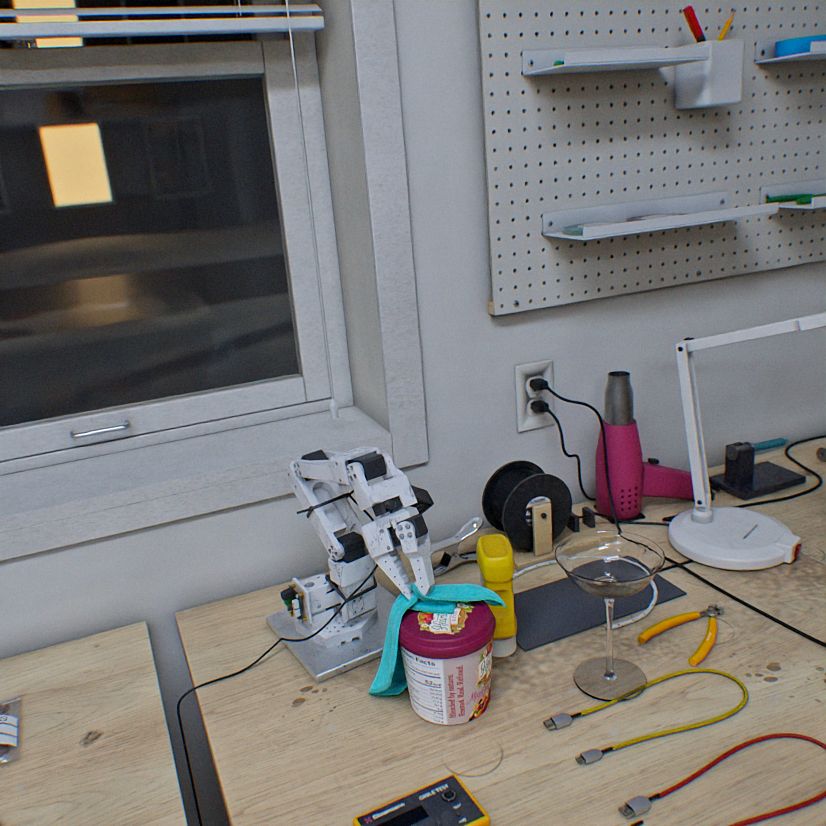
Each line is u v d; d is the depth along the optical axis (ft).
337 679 3.285
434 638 2.869
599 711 2.979
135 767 2.894
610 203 4.187
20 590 3.605
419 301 3.995
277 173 4.124
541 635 3.441
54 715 3.210
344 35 3.630
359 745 2.910
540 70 3.677
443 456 4.277
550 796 2.615
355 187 3.880
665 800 2.562
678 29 4.168
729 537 3.956
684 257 4.460
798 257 4.784
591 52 3.532
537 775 2.705
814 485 4.646
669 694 3.038
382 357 3.990
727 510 4.231
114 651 3.605
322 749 2.905
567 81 3.917
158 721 3.124
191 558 3.878
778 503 4.466
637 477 4.340
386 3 3.541
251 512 3.937
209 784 4.236
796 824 2.435
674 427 4.851
